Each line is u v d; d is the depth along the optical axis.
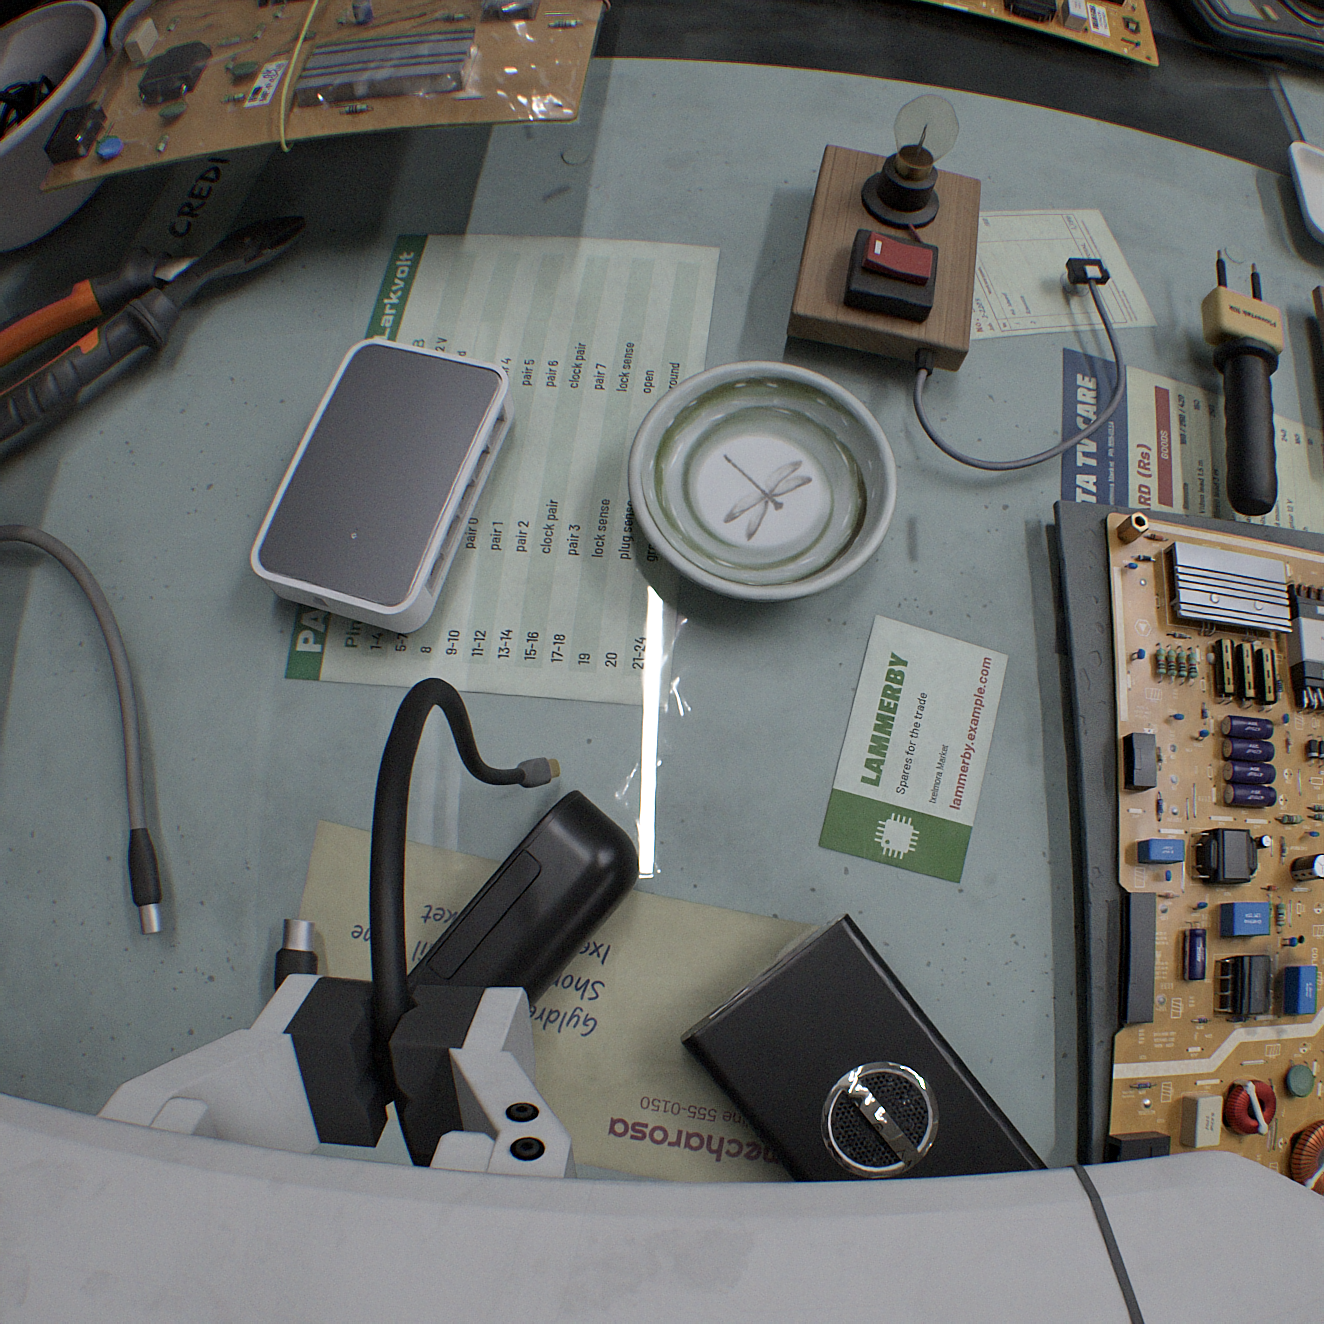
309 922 0.306
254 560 0.311
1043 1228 0.074
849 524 0.357
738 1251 0.072
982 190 0.425
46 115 0.269
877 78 0.432
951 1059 0.316
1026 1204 0.077
